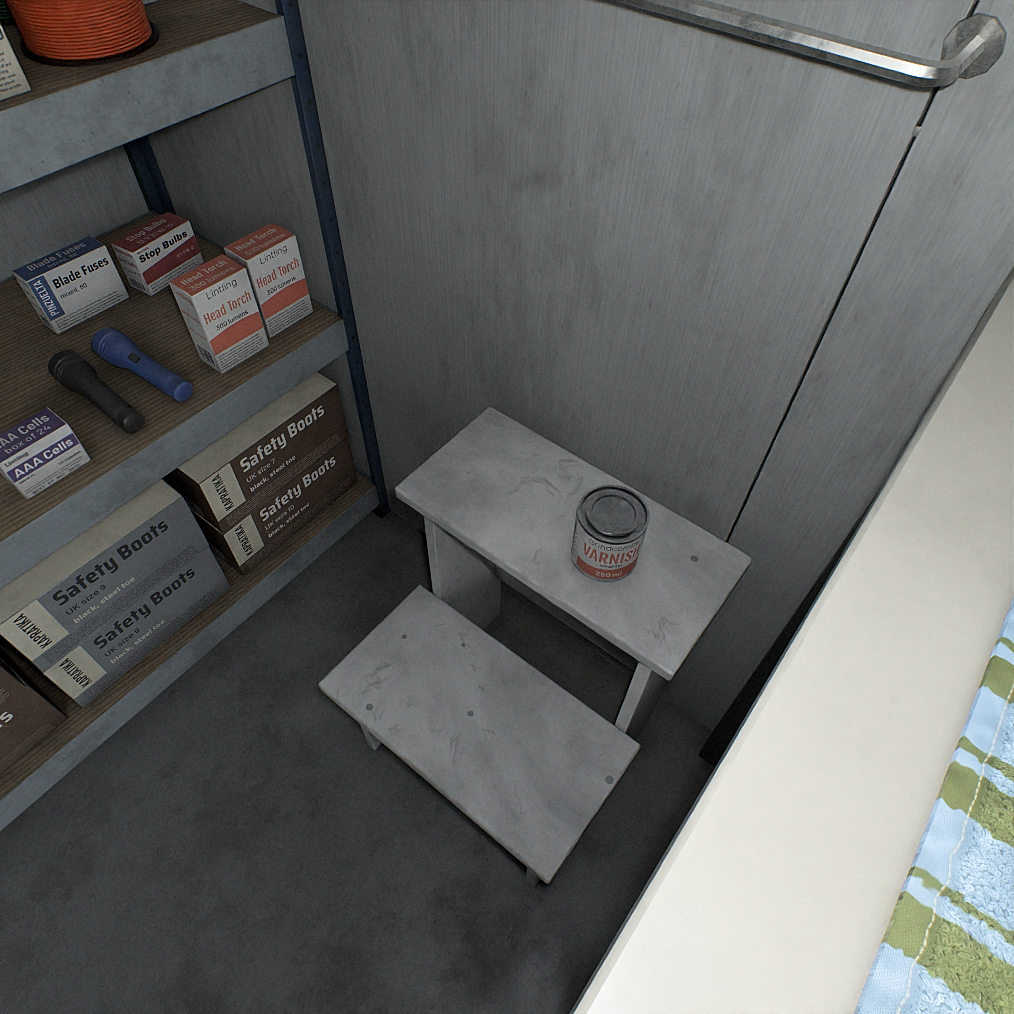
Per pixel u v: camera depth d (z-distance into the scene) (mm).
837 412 668
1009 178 474
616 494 777
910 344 585
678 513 905
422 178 819
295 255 1009
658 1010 217
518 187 739
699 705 1179
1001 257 506
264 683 1242
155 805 1114
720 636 1017
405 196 856
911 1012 215
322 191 926
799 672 287
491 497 873
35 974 975
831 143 529
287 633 1303
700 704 1175
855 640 297
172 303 1097
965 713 278
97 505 894
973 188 490
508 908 1038
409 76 738
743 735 272
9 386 975
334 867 1066
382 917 1027
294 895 1042
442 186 807
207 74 733
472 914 1033
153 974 978
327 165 912
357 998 967
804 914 234
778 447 738
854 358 624
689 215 637
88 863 1061
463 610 1174
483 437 935
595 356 823
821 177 548
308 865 1067
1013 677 284
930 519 338
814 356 648
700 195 619
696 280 675
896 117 493
